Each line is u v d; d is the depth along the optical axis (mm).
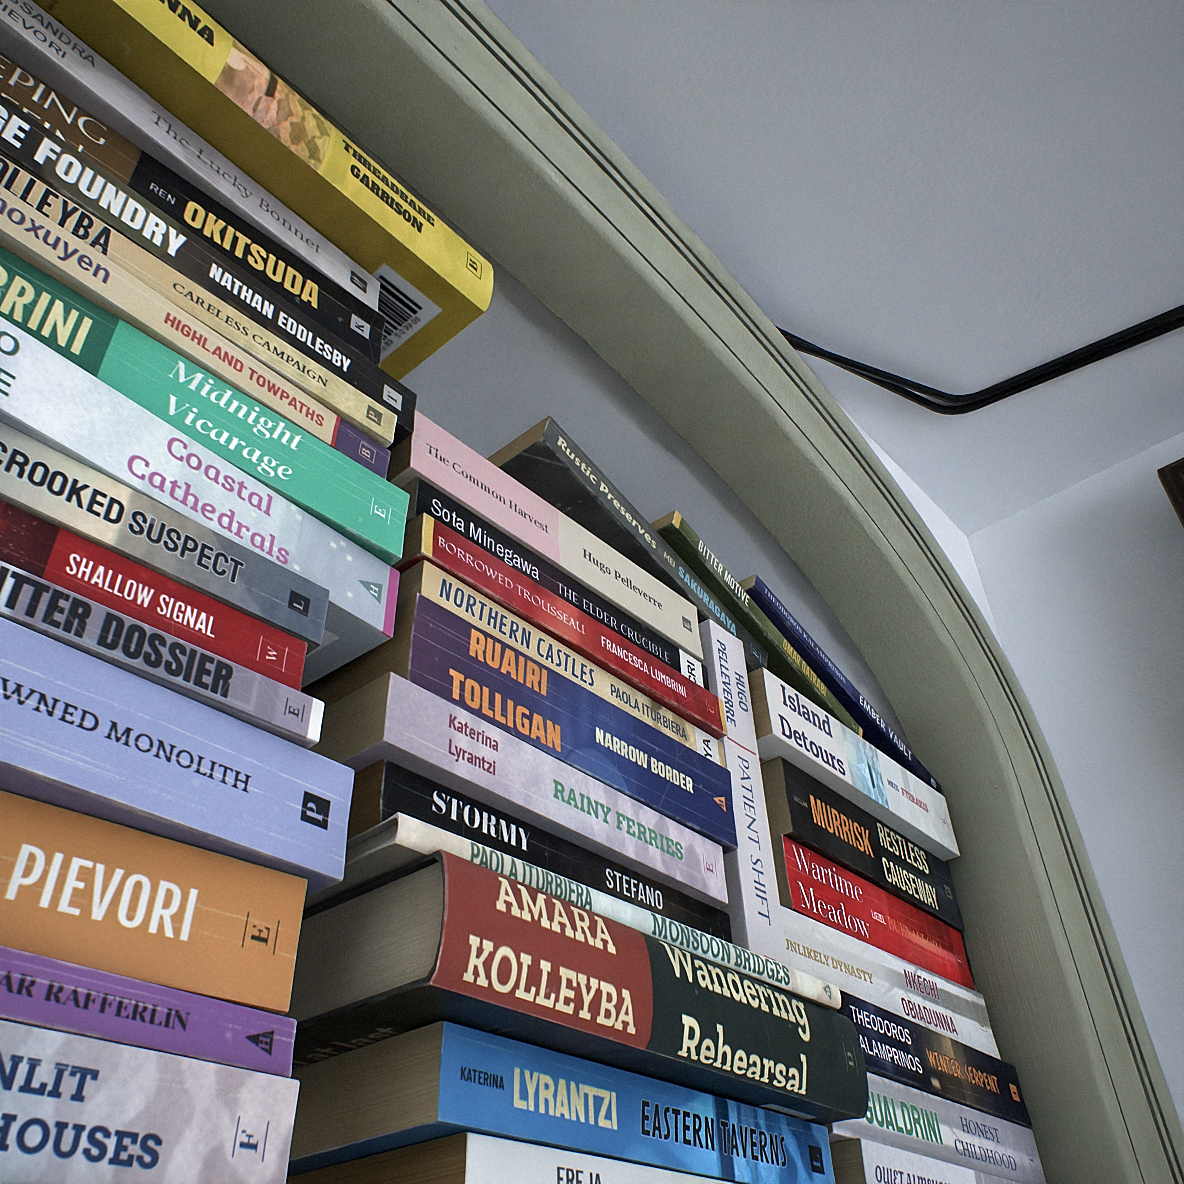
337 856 317
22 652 270
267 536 354
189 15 407
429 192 562
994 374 814
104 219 358
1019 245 725
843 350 792
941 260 733
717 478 714
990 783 711
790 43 615
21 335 310
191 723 299
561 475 551
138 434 329
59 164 354
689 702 514
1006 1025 637
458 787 380
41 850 263
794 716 594
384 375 440
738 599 617
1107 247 729
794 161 672
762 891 501
